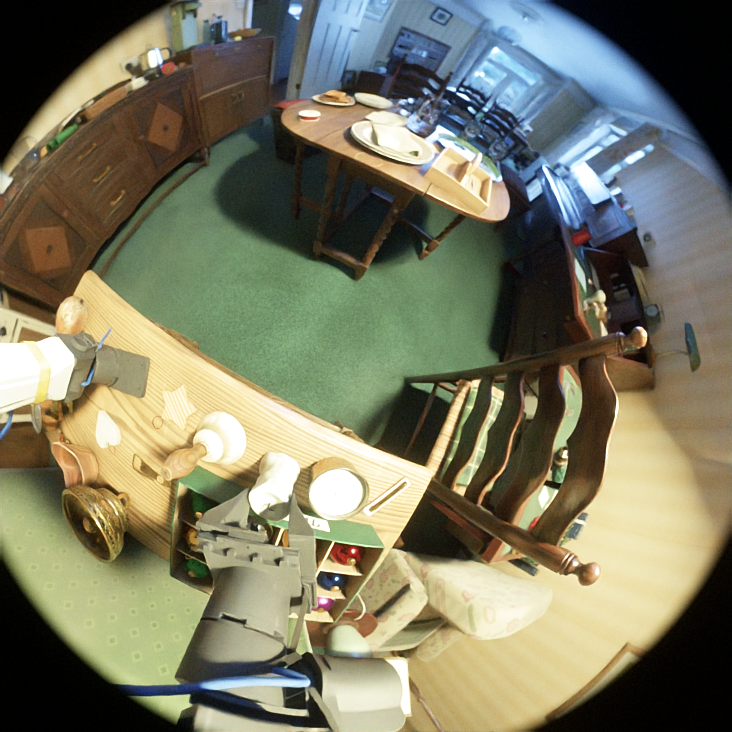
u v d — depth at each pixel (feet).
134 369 0.751
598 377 0.754
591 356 0.872
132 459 0.696
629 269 1.749
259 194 3.453
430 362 3.929
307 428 1.010
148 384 0.799
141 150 1.208
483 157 1.982
